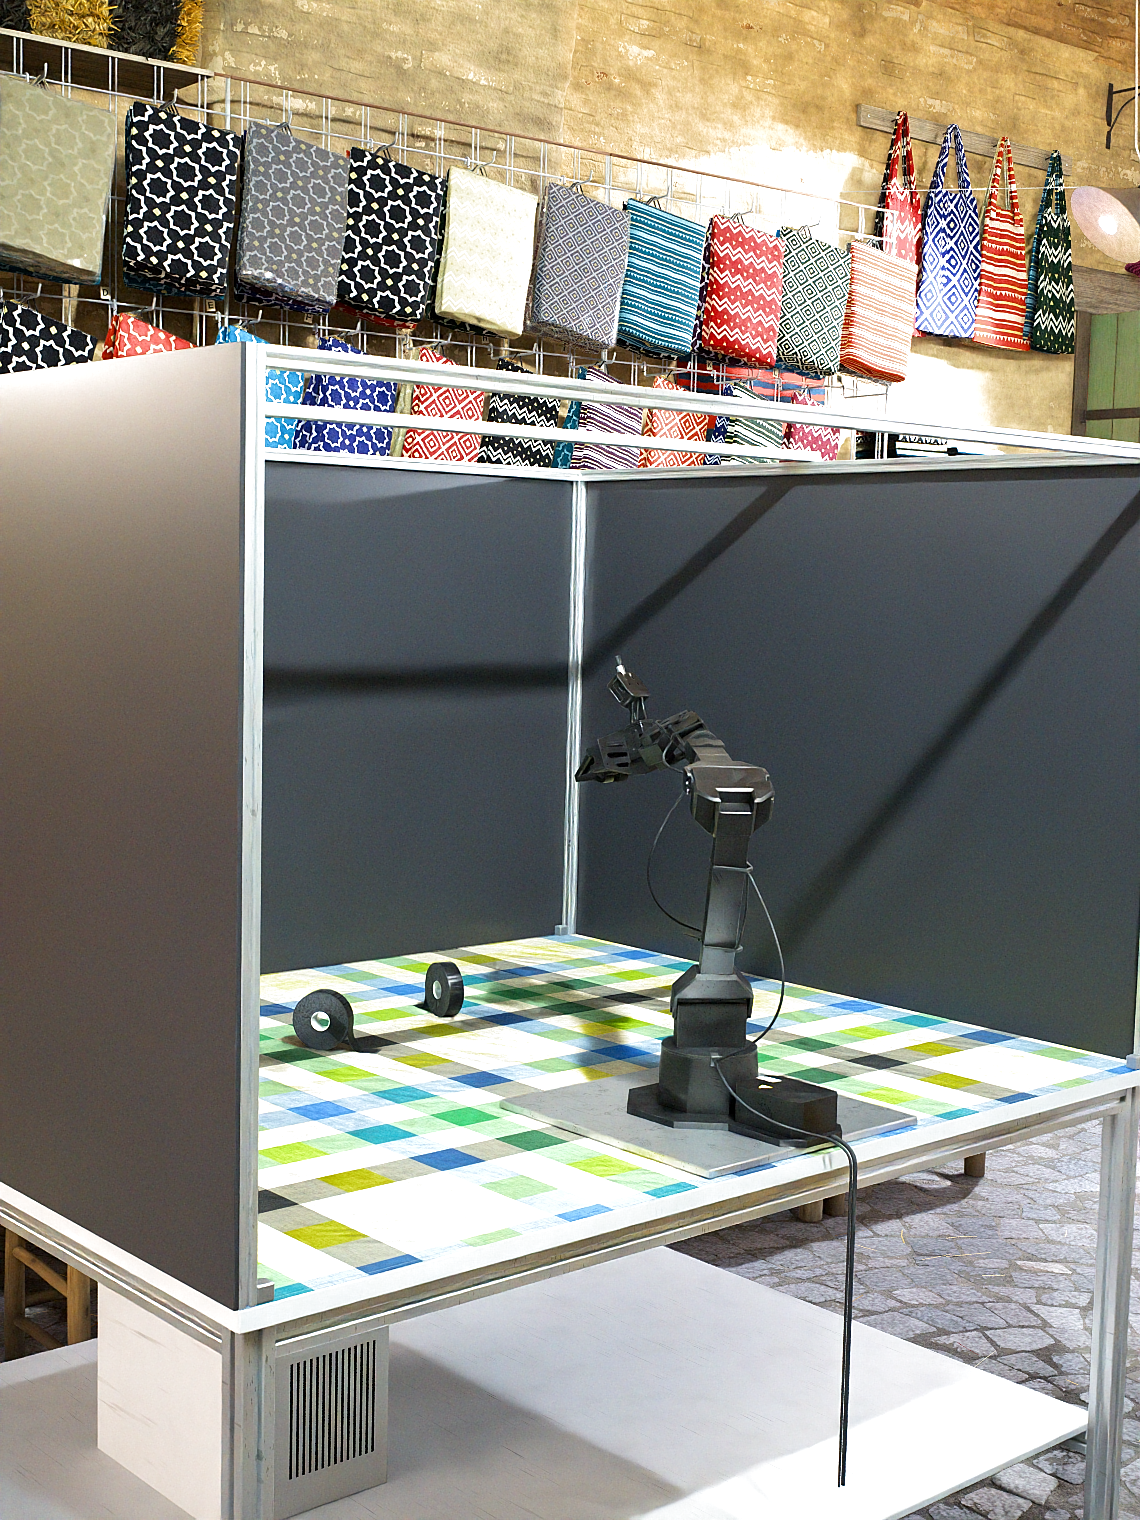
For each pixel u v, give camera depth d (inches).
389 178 170.92
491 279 176.66
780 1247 167.27
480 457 179.45
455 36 183.24
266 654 128.10
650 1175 88.26
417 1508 100.72
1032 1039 116.66
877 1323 150.33
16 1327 136.71
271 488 127.25
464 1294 78.63
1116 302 256.51
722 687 134.87
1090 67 249.17
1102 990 113.06
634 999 125.13
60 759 79.04
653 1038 114.62
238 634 68.54
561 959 137.66
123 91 167.26
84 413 76.22
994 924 118.58
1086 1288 158.95
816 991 128.91
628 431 188.23
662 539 138.65
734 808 91.74
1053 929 115.40
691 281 192.20
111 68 161.31
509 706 142.25
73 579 77.52
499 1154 90.92
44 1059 81.33
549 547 143.47
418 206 172.06
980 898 119.27
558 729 145.60
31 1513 99.21
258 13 170.54
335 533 130.87
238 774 69.00
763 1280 159.03
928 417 236.16
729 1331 125.48
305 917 131.96
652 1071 105.16
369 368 71.41
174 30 161.61
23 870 82.00
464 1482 103.73
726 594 134.19
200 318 173.66
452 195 175.79
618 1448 108.22
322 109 175.62
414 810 137.31
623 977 131.95
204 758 70.63
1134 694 110.61
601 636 143.92
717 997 96.57
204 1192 72.01
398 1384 116.06
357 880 134.56
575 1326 125.71
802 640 129.17
